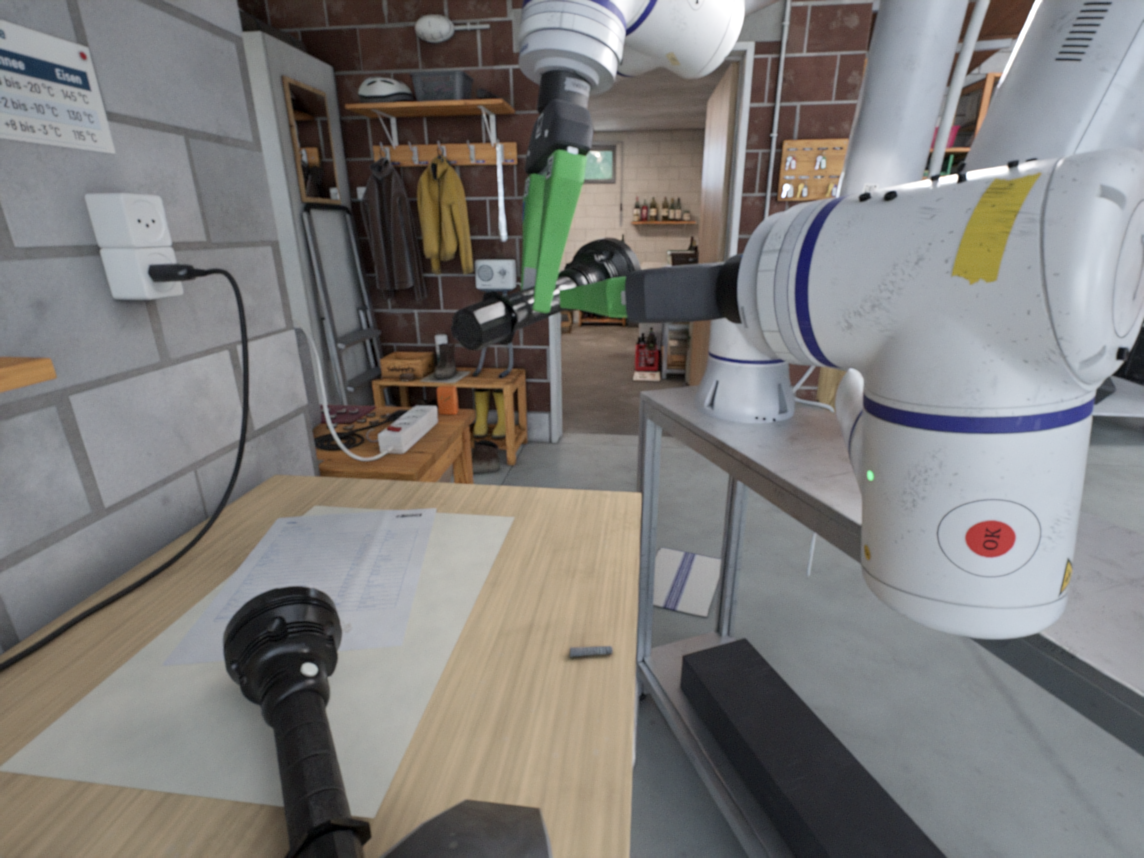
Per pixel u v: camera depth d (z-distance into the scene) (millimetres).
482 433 3134
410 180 2981
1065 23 311
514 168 2898
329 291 2885
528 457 3177
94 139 618
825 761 1087
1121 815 1234
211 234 789
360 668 507
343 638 543
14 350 548
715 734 1247
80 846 362
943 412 263
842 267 284
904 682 1597
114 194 607
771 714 1193
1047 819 1227
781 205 2800
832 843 943
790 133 2691
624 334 6801
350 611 581
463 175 2940
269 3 2781
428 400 3341
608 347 6071
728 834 1200
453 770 412
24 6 546
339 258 2967
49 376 459
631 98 5085
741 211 2832
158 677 498
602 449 3285
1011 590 275
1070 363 229
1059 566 275
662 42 576
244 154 848
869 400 303
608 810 383
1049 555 271
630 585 623
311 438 1047
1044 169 231
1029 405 248
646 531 1357
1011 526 266
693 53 594
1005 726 1455
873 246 272
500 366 3270
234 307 839
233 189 828
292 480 888
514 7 2657
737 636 1780
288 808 346
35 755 425
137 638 547
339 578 637
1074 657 488
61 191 586
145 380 693
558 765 415
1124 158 216
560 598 602
